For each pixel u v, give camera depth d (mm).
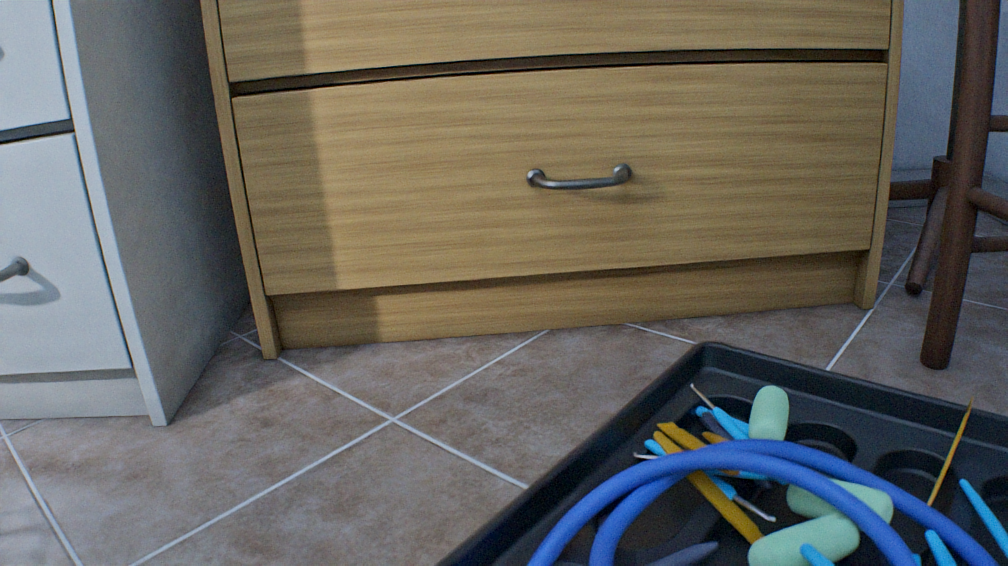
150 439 671
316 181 749
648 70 729
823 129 766
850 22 721
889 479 550
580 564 469
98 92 588
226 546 525
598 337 839
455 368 787
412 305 840
